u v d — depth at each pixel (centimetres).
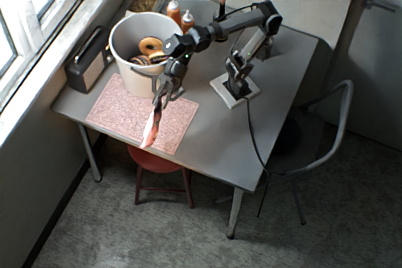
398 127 284.5
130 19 217.4
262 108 225.5
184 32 232.4
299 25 246.9
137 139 216.7
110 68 233.9
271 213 282.1
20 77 199.3
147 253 270.3
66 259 267.6
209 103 226.1
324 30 242.7
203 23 247.1
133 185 288.2
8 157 207.3
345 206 284.6
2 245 228.0
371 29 237.8
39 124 222.1
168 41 187.8
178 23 238.4
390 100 270.2
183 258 269.5
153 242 273.2
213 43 241.5
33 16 188.2
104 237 273.8
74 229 275.4
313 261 269.8
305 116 257.6
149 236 274.7
